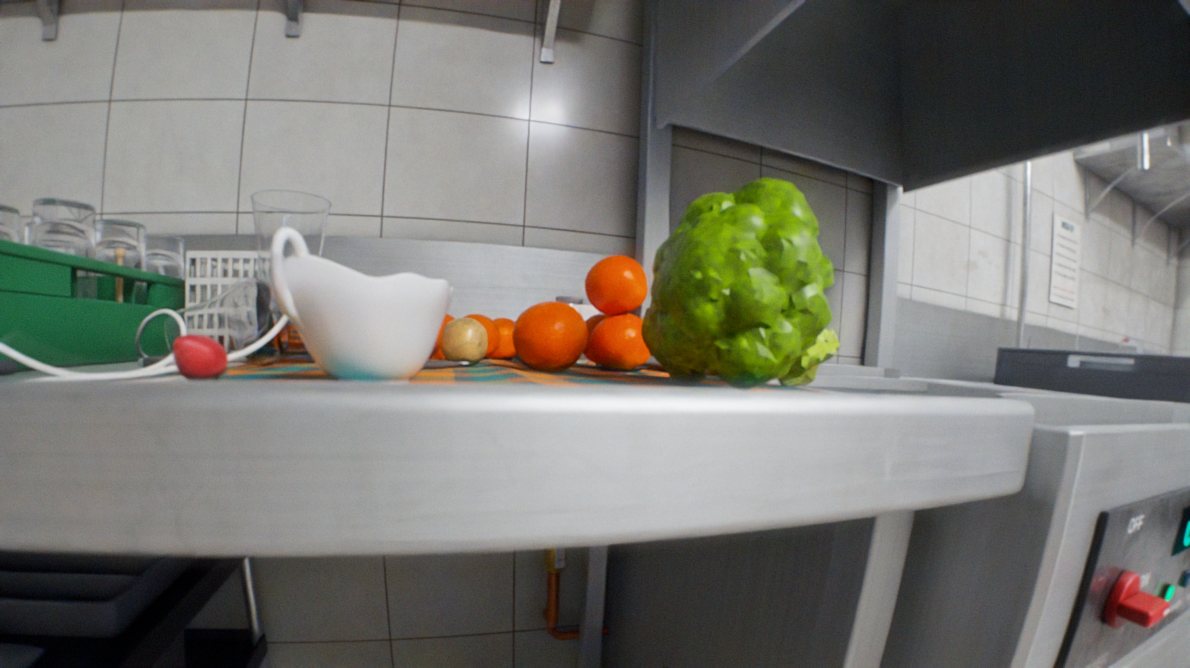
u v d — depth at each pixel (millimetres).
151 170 653
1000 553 251
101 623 413
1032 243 1233
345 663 864
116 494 120
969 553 272
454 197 798
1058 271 1283
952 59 804
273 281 194
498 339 664
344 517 140
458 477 148
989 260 1179
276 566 805
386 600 870
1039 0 612
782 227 259
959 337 1158
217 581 585
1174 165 1096
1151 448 256
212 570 573
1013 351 1005
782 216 267
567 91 818
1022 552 238
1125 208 1400
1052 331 1295
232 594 789
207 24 635
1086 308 1373
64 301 317
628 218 885
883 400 195
